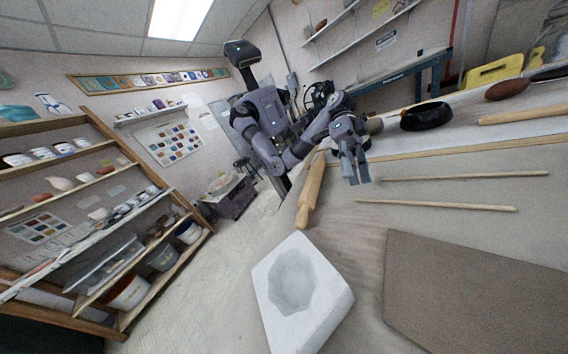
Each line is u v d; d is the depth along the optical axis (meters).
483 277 0.177
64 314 1.027
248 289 0.286
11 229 1.115
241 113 0.635
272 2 2.011
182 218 1.610
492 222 0.219
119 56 1.629
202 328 1.006
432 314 0.169
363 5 1.665
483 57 1.532
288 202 0.460
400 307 0.181
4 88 1.149
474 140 0.353
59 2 1.059
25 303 0.946
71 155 1.196
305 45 1.972
